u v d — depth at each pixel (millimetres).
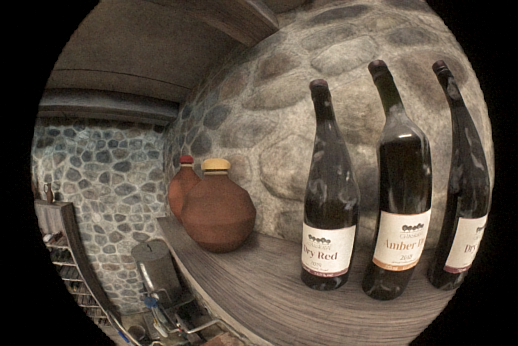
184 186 390
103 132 856
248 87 461
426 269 60
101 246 648
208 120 613
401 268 65
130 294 669
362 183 224
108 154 921
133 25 200
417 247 61
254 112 432
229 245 238
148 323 470
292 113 342
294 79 325
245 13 263
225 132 510
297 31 318
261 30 346
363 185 222
